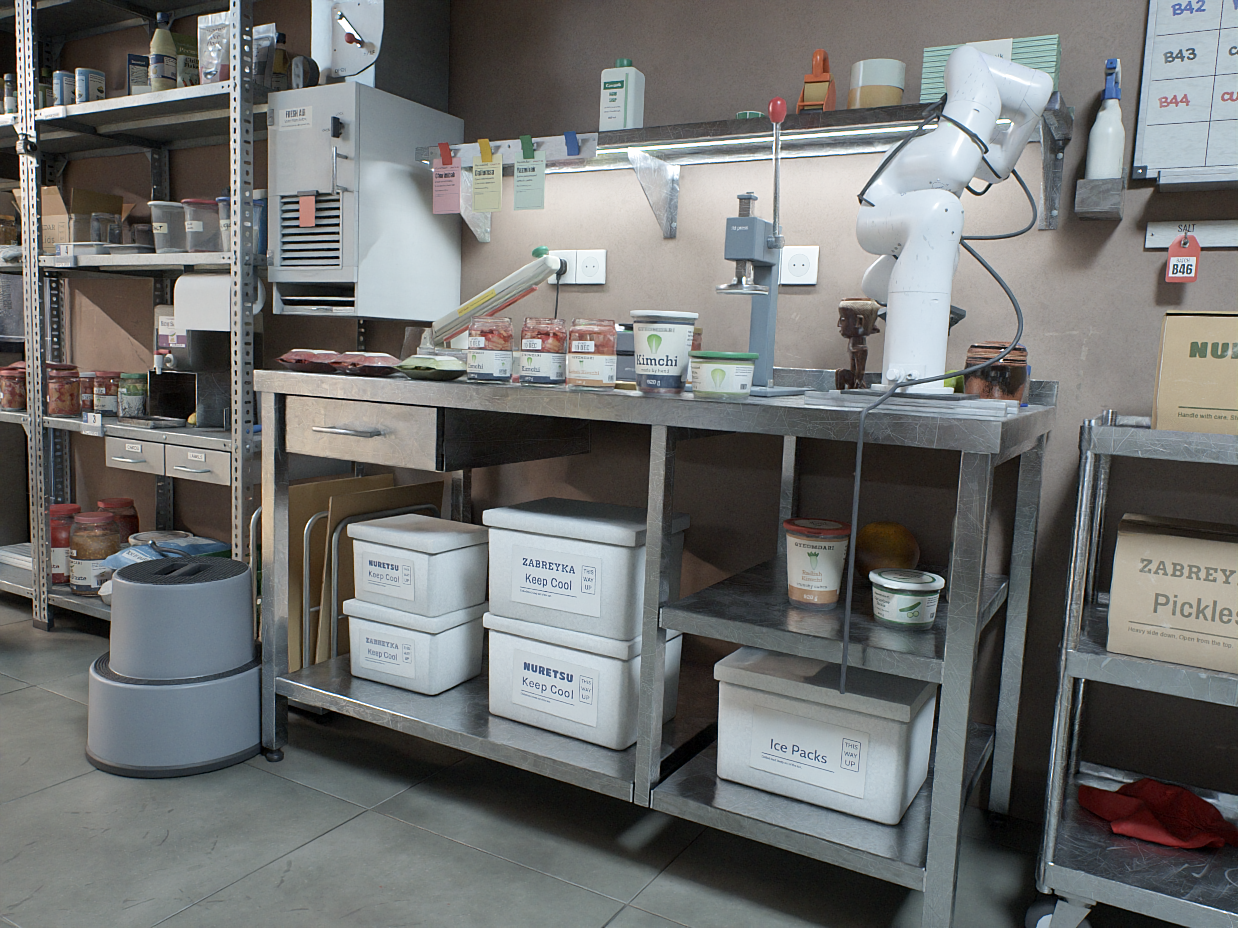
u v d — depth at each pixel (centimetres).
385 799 199.7
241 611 217.0
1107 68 174.1
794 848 152.9
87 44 340.3
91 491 360.8
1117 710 192.0
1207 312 145.4
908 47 201.7
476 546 210.6
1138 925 165.5
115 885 164.6
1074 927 151.8
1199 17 174.4
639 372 165.2
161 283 326.0
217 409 284.7
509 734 185.8
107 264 270.2
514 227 255.3
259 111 263.7
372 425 193.2
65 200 354.3
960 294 200.5
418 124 245.6
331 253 235.2
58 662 272.9
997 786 197.8
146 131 305.0
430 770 214.1
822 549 161.2
